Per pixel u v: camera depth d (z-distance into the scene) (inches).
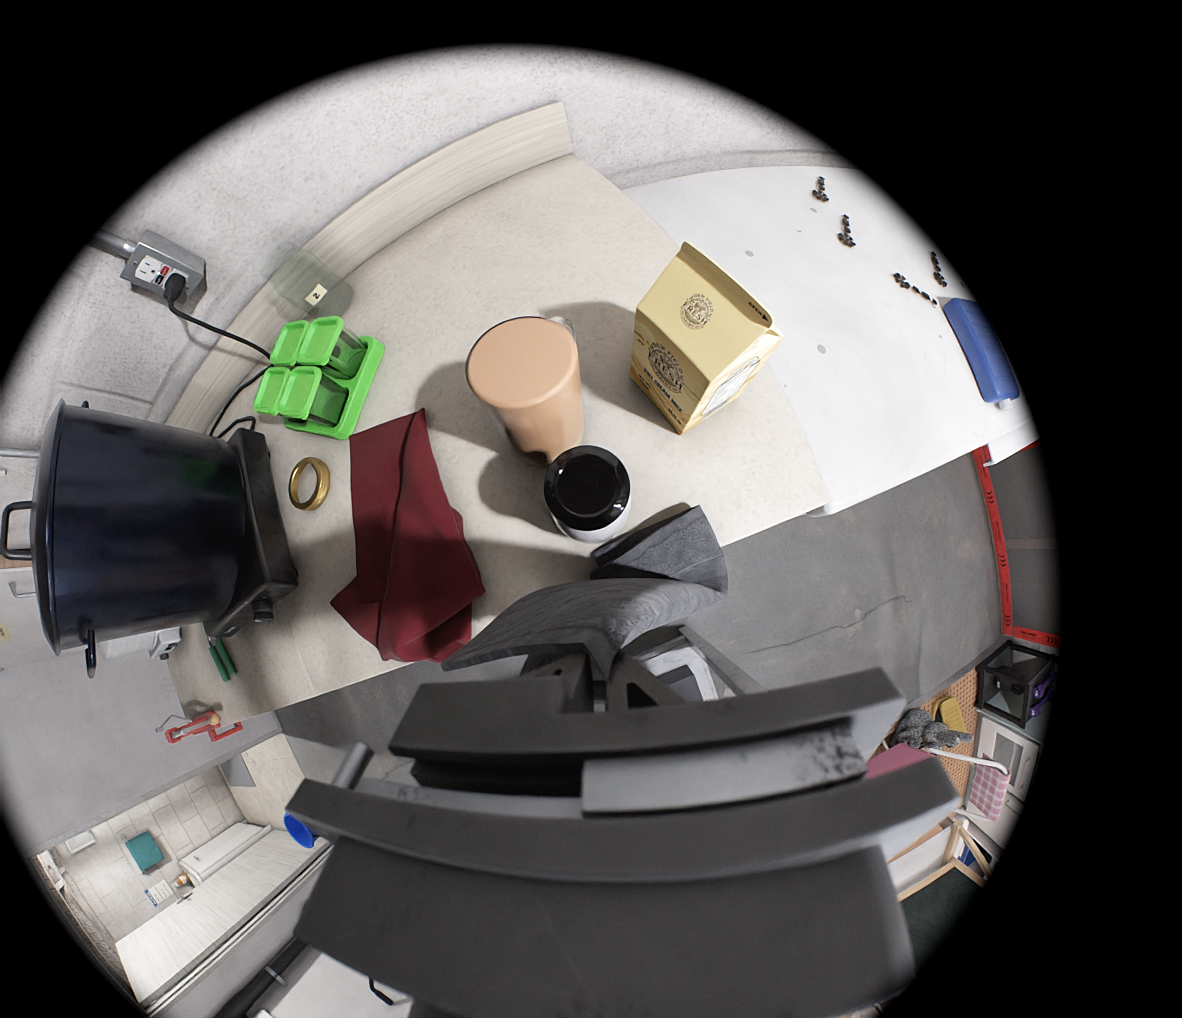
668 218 9.58
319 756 67.92
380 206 10.09
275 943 41.01
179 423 16.70
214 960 28.45
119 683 38.28
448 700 2.36
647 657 39.45
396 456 13.89
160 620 10.87
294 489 15.80
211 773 87.22
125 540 7.78
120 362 9.44
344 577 15.55
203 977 23.91
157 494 8.84
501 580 13.18
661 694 2.99
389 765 61.06
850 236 6.23
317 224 9.82
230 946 33.12
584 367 11.18
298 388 11.98
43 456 4.27
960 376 5.67
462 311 12.21
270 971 34.06
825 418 9.40
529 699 2.15
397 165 8.15
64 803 20.15
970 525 24.09
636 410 10.88
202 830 73.91
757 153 7.10
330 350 11.17
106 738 32.39
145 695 42.82
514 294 11.45
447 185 10.02
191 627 22.12
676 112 5.61
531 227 10.63
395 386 13.59
